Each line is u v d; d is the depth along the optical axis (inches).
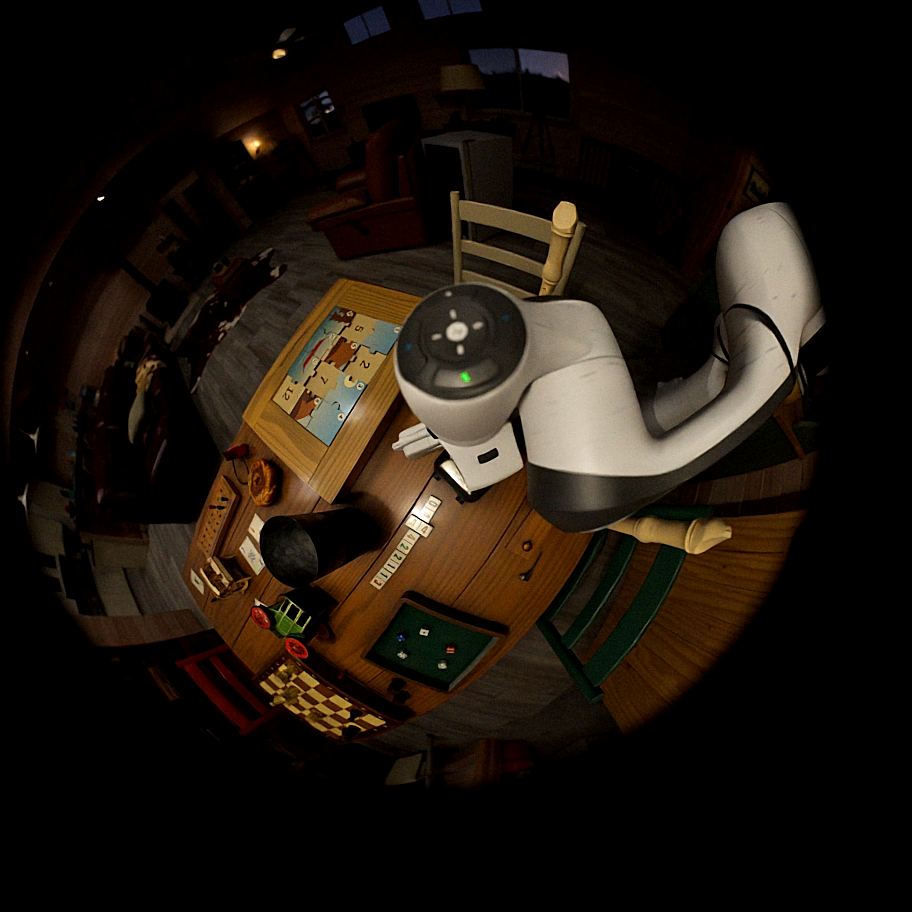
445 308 4.82
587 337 4.82
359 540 12.84
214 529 17.07
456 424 5.12
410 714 6.52
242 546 16.63
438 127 85.47
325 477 16.17
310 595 12.43
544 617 13.10
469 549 13.78
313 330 22.27
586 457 4.30
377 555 14.81
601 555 28.72
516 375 4.02
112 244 49.22
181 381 73.14
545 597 10.75
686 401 13.38
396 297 21.43
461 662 9.28
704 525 2.31
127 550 36.12
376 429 16.89
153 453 37.64
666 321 37.97
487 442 8.87
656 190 41.71
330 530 10.81
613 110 27.36
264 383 21.20
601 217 63.15
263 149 106.29
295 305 73.41
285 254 93.37
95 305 54.27
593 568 28.08
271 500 17.19
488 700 17.24
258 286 87.34
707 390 10.35
